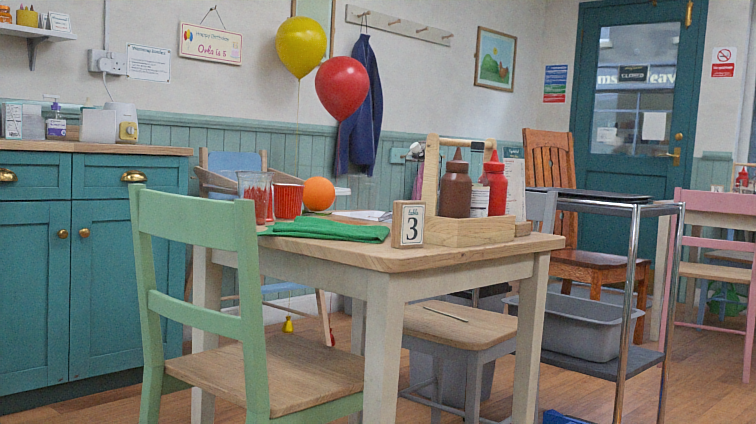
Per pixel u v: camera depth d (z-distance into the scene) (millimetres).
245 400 1345
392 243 1402
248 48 3364
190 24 3092
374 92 3870
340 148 3796
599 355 2230
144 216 1411
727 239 4251
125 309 2548
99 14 2803
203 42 3151
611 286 5139
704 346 3697
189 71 3136
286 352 1658
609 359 2263
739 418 2664
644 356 2346
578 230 5296
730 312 4462
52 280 2329
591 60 5183
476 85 4800
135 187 1422
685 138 4763
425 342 1947
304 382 1457
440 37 4441
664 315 3256
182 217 1308
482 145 1537
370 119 3844
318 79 3141
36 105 2559
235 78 3326
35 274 2293
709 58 4641
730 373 3239
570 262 3491
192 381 1455
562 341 2304
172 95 3085
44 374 2342
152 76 3002
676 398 2850
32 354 2313
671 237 3217
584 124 5236
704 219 3558
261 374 1270
